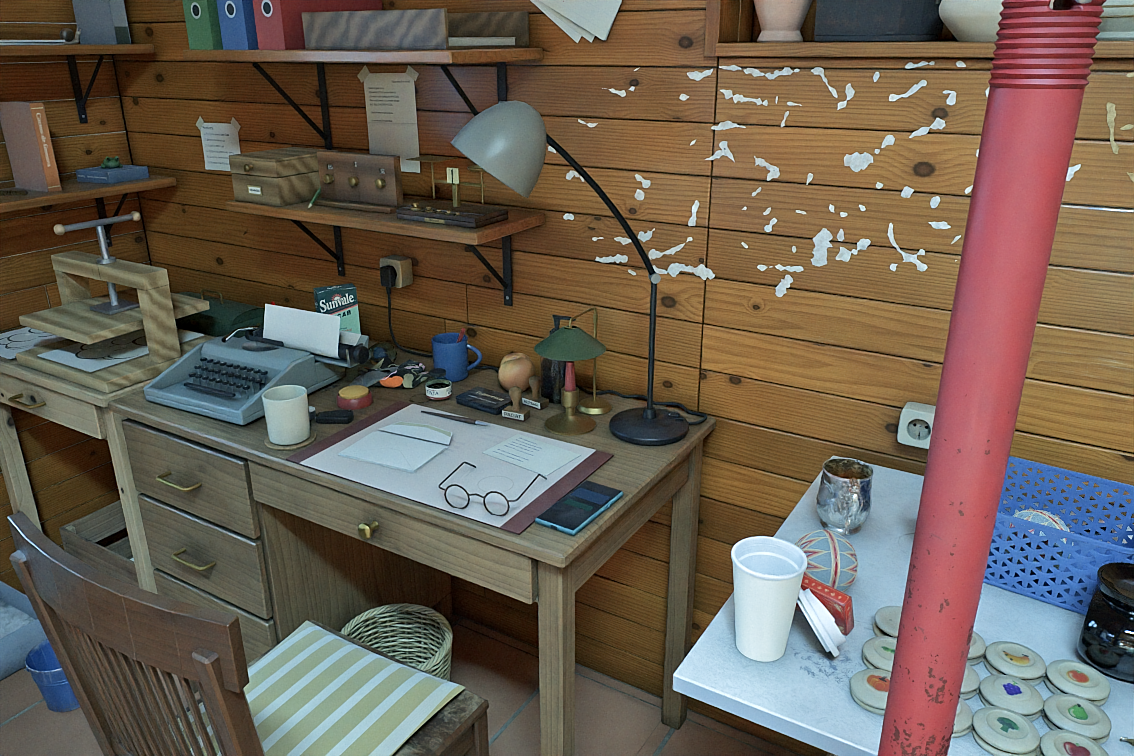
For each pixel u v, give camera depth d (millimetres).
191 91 2260
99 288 2478
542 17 1662
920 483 1502
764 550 1095
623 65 1607
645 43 1570
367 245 2099
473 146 1366
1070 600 1162
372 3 1818
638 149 1643
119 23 2212
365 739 1302
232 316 2190
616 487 1449
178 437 1732
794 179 1505
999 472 569
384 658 1491
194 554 1825
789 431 1662
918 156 1389
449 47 1479
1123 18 1212
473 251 1775
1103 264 1301
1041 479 1445
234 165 1922
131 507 1989
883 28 1413
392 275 2015
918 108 1367
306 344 1832
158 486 1815
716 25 1481
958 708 970
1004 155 500
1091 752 913
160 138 2389
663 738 1941
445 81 1827
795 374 1618
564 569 1312
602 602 2060
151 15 2250
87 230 2417
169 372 1822
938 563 597
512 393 1689
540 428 1670
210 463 1682
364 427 1671
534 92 1723
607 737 1944
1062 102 481
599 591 2053
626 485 1455
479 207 1743
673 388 1768
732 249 1606
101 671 1116
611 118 1657
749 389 1678
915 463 1551
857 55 1376
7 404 2242
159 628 956
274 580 1739
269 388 1717
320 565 1844
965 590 599
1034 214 503
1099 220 1287
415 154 1930
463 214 1685
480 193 1871
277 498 1607
